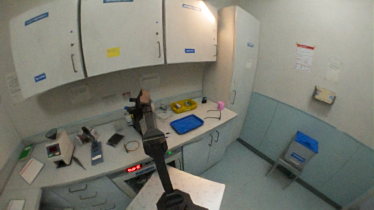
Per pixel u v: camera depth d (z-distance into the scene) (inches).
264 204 31.51
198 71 52.83
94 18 16.26
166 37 28.49
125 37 22.70
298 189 30.99
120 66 25.00
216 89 49.58
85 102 30.09
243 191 40.47
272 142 49.94
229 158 60.52
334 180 15.63
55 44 12.79
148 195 19.86
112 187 22.64
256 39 41.28
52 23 10.01
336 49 14.59
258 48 44.81
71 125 27.90
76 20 13.78
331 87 20.40
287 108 40.35
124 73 35.06
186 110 44.50
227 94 44.77
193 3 27.52
